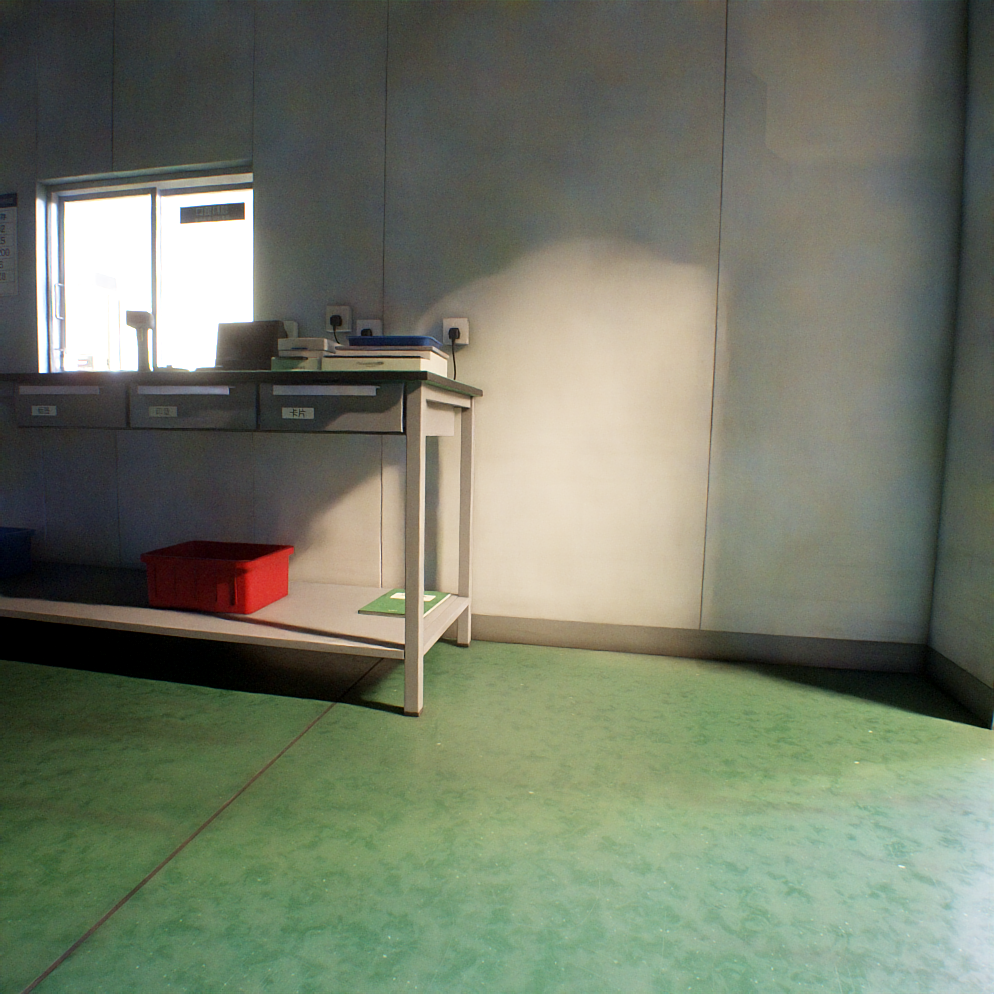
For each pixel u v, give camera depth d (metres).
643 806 1.264
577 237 2.093
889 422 1.964
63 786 1.261
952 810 1.243
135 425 1.730
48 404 1.780
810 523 2.037
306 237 2.270
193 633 1.755
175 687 1.786
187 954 0.860
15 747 1.405
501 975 0.847
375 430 1.599
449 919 0.950
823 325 1.975
